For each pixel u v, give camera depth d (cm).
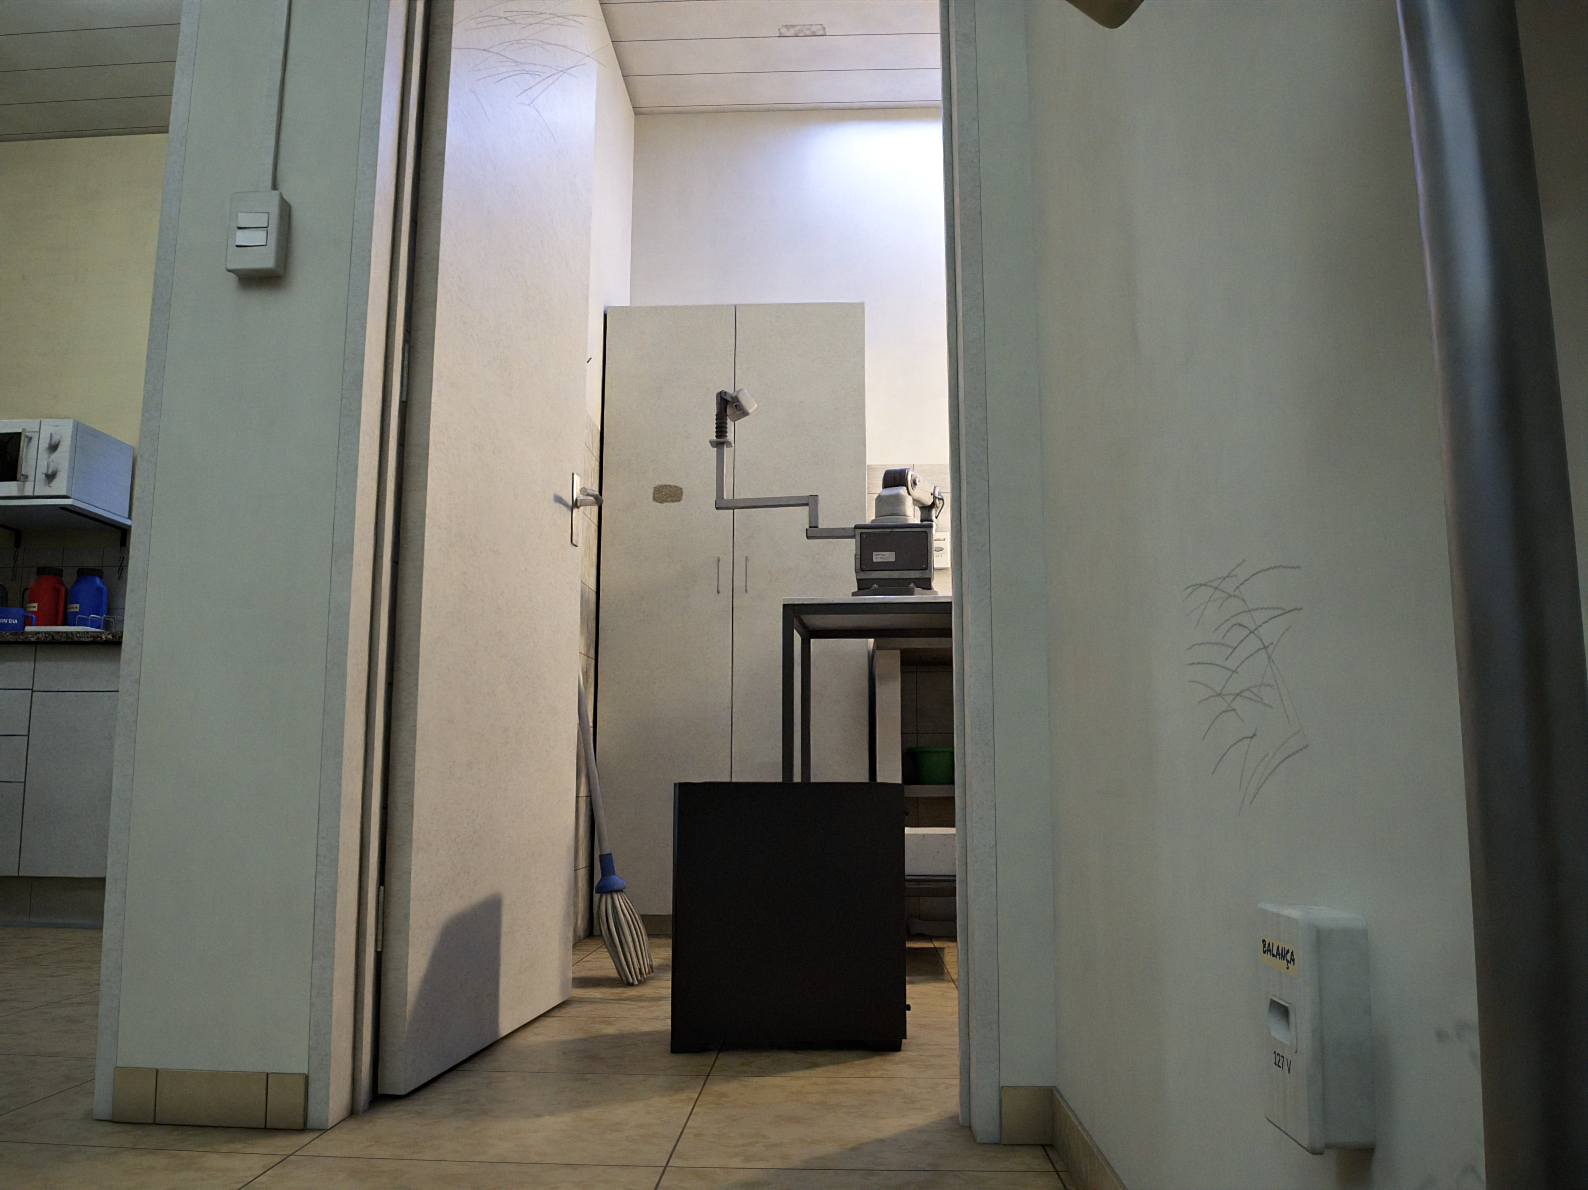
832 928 204.3
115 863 159.8
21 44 386.3
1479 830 32.4
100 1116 155.1
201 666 163.1
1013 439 162.5
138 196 441.0
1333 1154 64.3
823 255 425.5
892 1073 186.8
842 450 369.6
